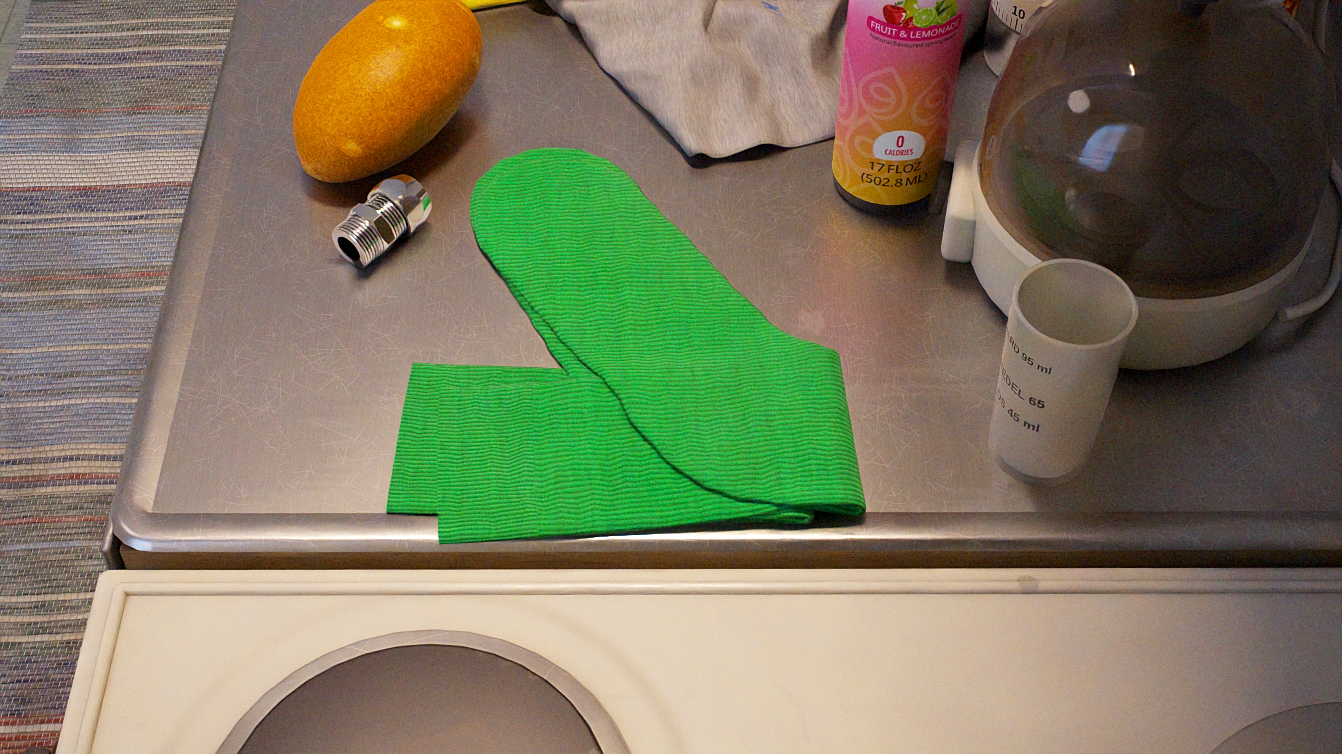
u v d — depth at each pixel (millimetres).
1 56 2343
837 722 683
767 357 786
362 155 845
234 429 772
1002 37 909
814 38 906
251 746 664
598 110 911
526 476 749
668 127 888
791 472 740
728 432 758
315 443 767
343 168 848
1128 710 687
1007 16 898
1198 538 736
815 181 877
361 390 787
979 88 924
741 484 738
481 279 832
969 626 712
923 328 813
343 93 840
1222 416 780
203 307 819
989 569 731
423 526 737
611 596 720
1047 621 713
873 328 813
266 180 875
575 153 884
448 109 866
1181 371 797
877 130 820
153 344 803
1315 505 748
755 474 741
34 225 2127
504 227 846
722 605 718
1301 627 712
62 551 1819
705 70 897
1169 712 686
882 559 746
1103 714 686
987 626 712
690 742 677
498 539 731
